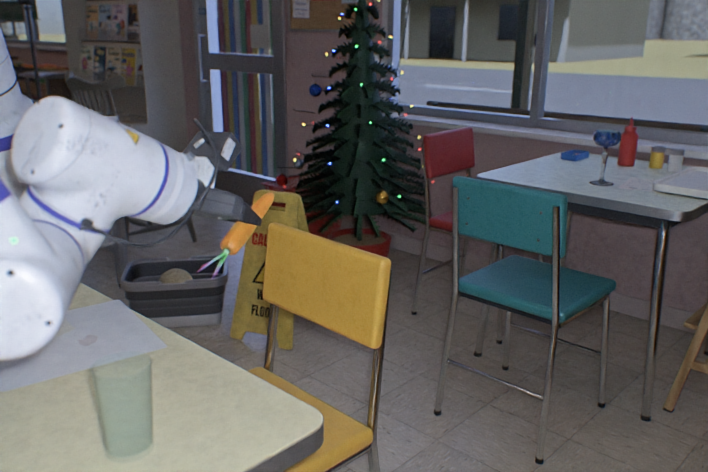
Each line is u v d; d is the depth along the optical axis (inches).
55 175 27.66
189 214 33.32
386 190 122.58
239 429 35.71
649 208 81.98
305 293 57.81
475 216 80.40
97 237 30.64
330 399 93.88
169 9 195.95
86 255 30.25
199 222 178.59
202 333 113.84
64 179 28.02
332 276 55.29
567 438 85.57
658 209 81.28
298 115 172.47
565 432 86.82
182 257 151.33
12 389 39.54
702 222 111.33
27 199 29.54
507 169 102.66
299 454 35.12
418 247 153.56
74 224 29.48
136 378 40.82
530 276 87.98
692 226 112.52
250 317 110.69
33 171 27.75
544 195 73.08
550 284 85.28
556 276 74.97
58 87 243.52
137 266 121.73
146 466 32.71
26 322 24.26
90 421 36.40
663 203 83.04
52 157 27.28
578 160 109.51
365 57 123.34
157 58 196.31
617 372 102.14
